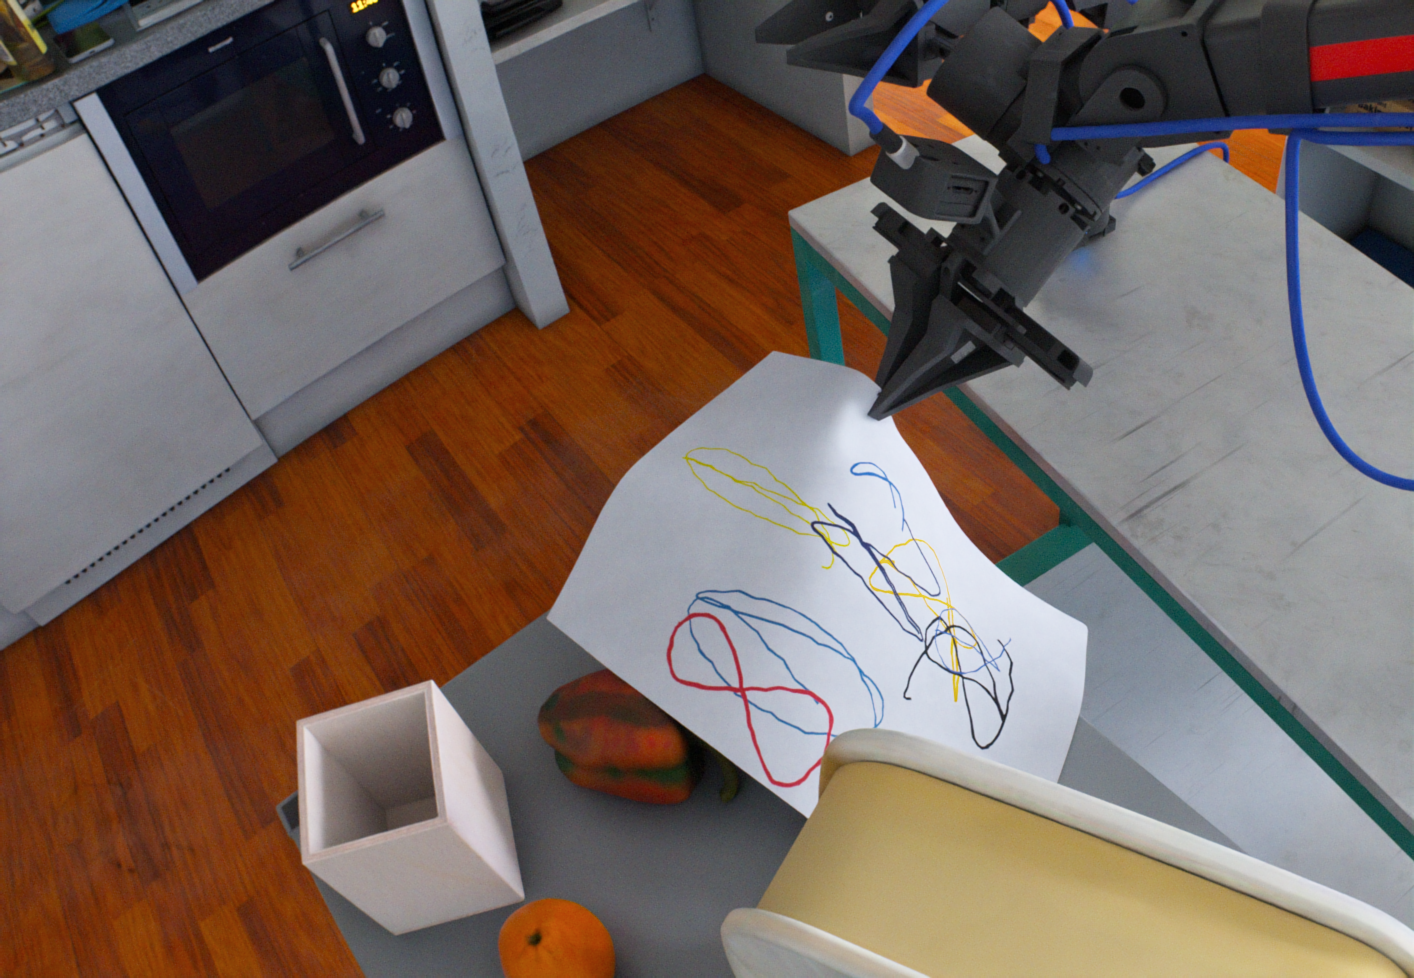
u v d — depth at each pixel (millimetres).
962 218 520
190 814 1402
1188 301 876
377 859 441
